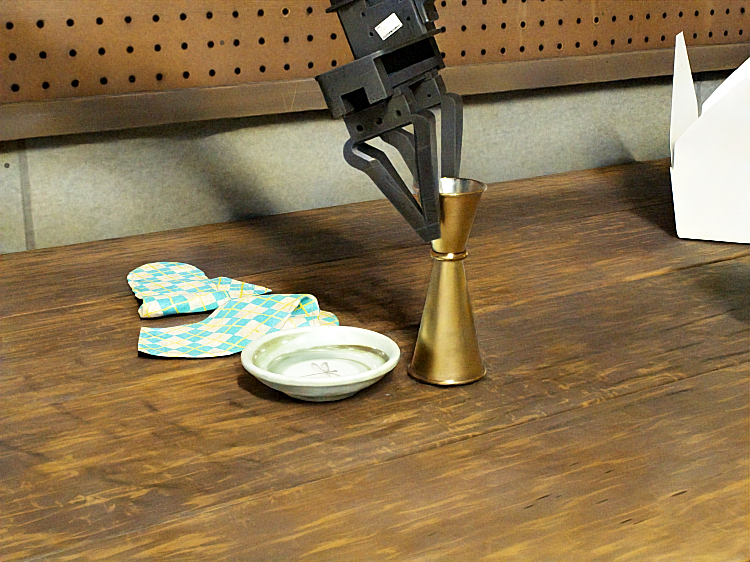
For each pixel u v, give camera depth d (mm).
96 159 1062
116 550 547
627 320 855
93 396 724
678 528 564
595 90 1350
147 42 1043
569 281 944
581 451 645
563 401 713
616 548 547
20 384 742
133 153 1079
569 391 728
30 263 1002
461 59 1223
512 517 575
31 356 789
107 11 1018
